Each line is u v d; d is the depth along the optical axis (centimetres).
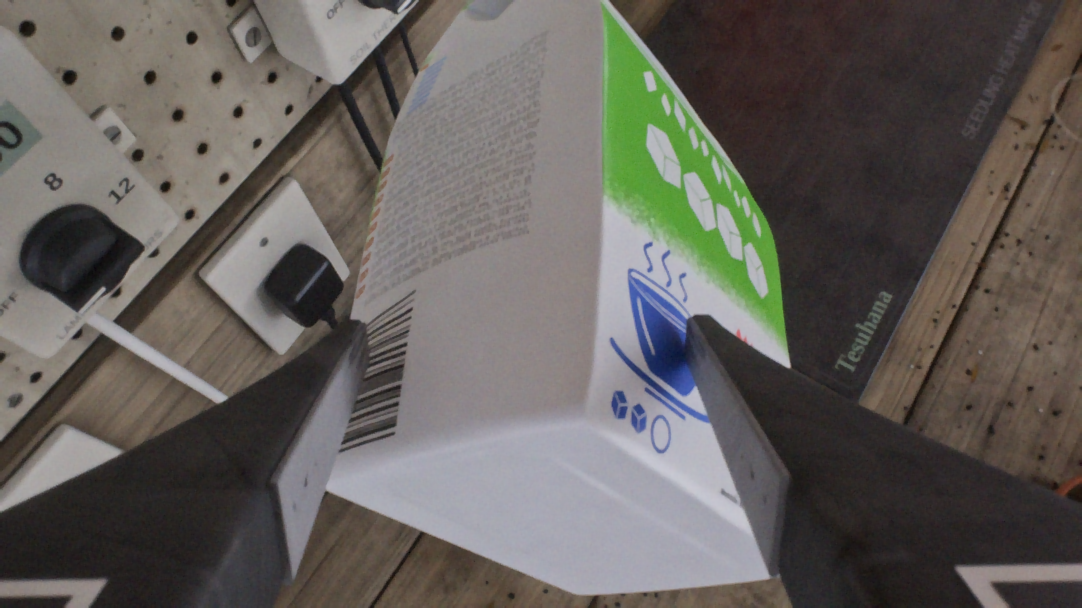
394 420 14.9
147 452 10.3
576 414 12.6
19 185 24.9
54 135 25.1
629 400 13.5
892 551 8.1
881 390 50.3
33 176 25.2
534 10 20.1
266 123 39.5
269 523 9.7
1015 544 8.1
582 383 12.8
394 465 14.7
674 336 15.4
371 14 35.9
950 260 53.9
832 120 59.0
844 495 9.1
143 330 37.7
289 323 47.1
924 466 9.7
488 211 16.1
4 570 8.0
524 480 14.8
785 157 57.9
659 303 15.3
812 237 54.9
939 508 8.8
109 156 27.3
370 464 14.9
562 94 17.0
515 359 13.6
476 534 18.0
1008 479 9.4
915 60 61.0
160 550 8.3
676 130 19.0
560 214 15.1
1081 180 56.0
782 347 21.3
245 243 39.6
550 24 19.0
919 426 49.2
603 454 13.5
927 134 58.0
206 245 39.2
